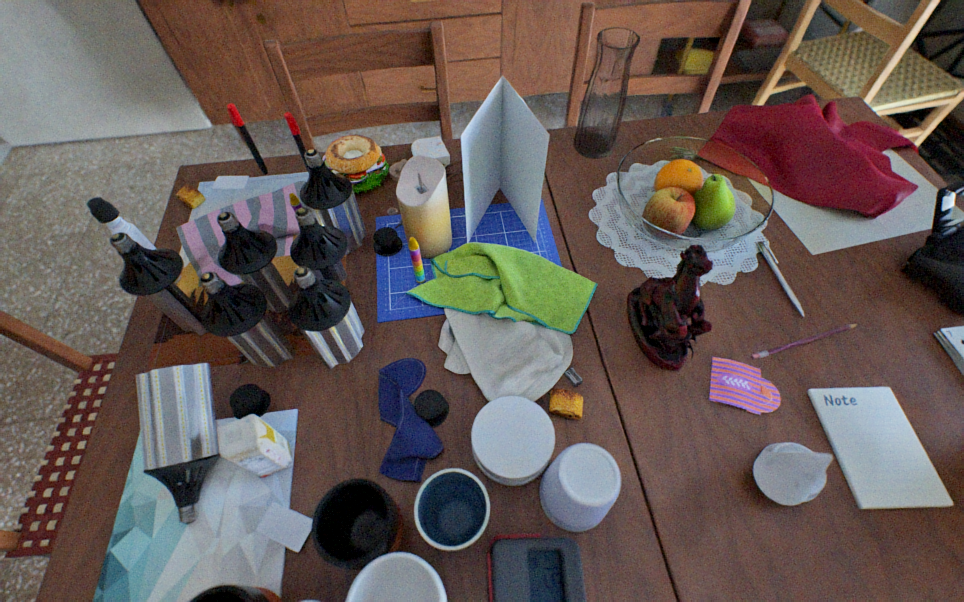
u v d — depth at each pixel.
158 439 0.527
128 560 0.527
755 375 0.630
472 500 0.534
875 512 0.538
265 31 1.666
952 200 0.685
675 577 0.508
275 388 0.641
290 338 0.683
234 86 1.812
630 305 0.686
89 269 1.762
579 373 0.641
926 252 0.686
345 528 0.531
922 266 0.679
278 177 0.873
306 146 1.149
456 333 0.662
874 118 0.925
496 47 1.814
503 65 1.877
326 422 0.613
